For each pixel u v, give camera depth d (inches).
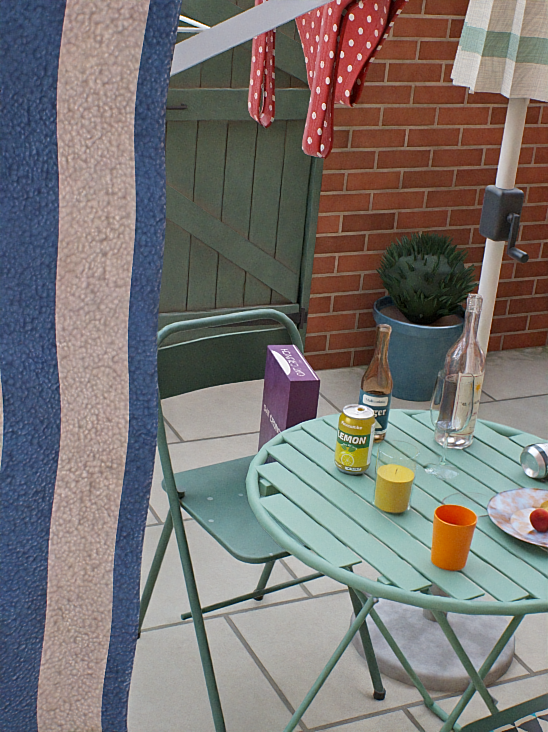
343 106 158.09
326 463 85.80
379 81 158.94
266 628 114.05
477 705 106.05
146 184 32.88
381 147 163.00
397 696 106.28
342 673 108.66
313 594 120.02
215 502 99.46
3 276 32.13
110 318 34.14
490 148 170.75
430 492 83.08
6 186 31.21
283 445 87.87
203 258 159.15
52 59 30.53
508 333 185.67
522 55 88.86
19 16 29.72
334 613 117.28
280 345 103.28
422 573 73.60
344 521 78.41
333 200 163.00
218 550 126.14
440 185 169.54
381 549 75.56
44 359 33.71
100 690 39.04
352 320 172.08
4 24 29.62
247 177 157.30
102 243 33.14
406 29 157.66
